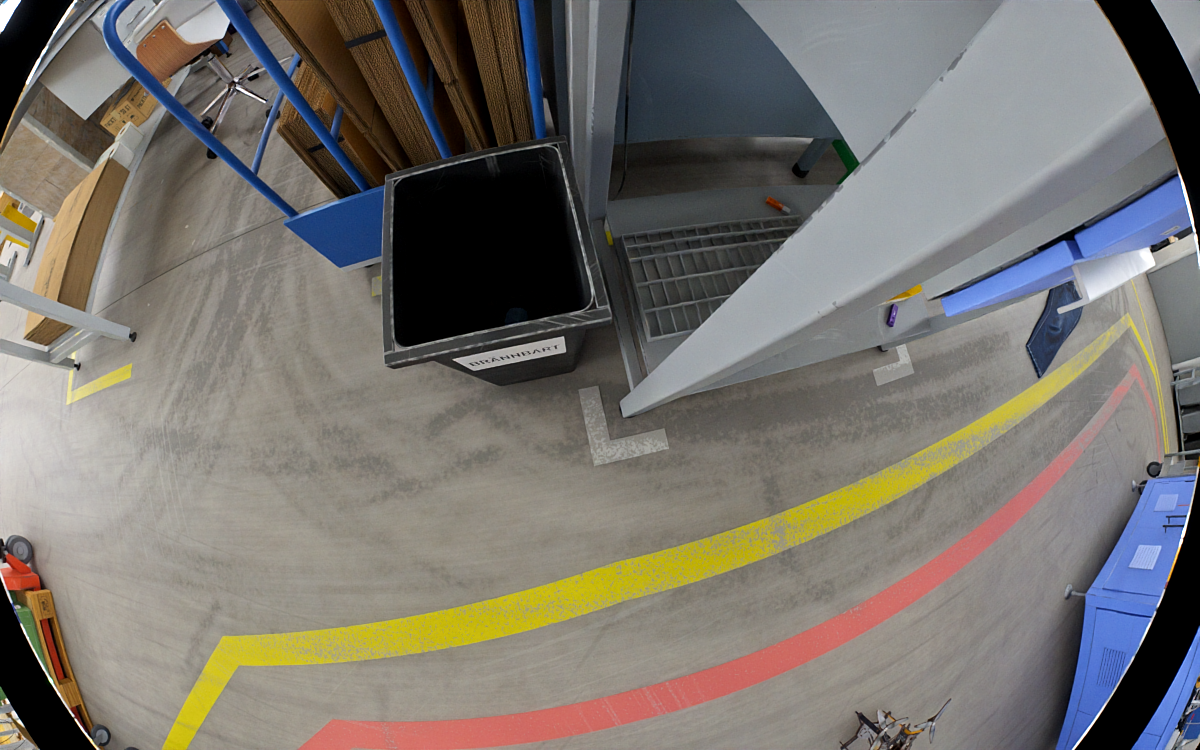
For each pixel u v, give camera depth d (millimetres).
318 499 748
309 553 713
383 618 686
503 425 805
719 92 637
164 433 760
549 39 520
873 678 642
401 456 782
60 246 579
